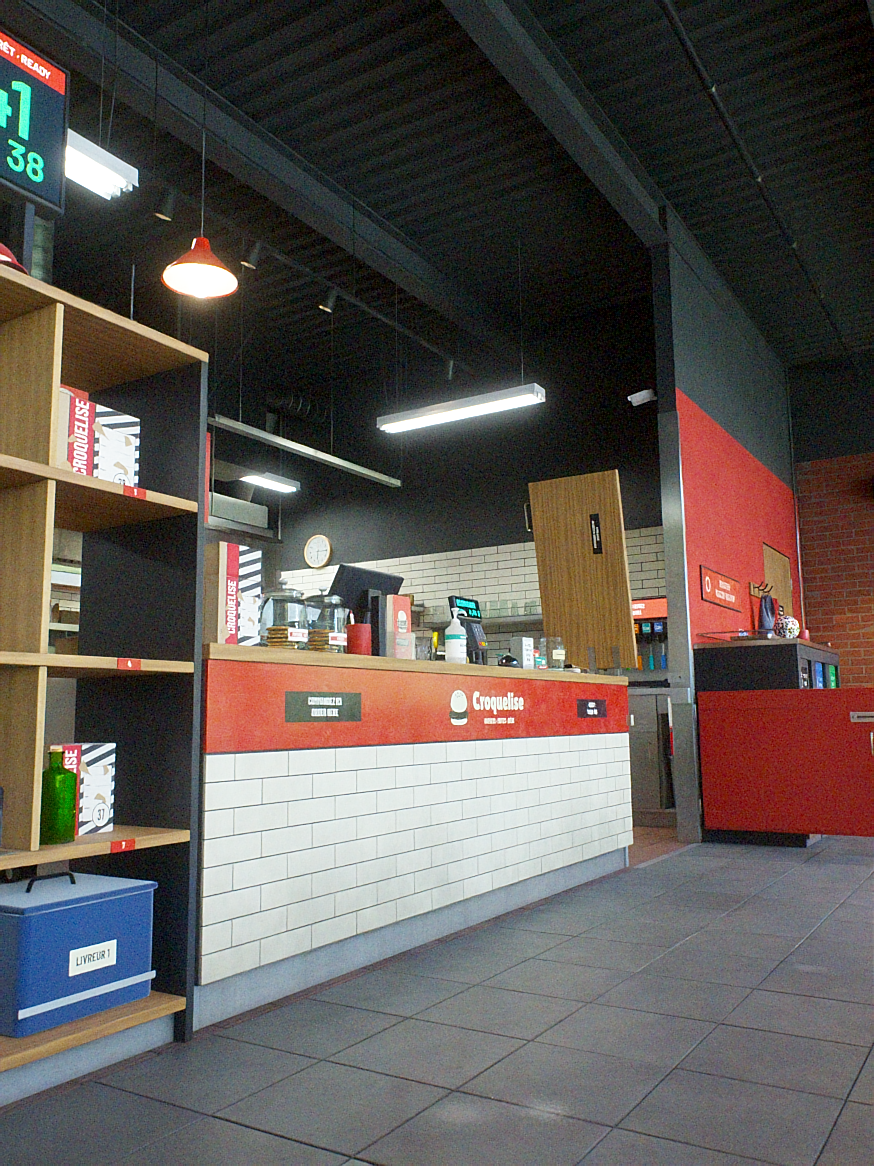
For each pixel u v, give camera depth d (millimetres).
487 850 3356
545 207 5986
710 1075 1902
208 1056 2047
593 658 4705
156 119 4618
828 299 7361
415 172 5601
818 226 6262
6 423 2073
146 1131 1675
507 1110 1746
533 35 4424
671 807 6222
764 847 5155
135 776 2316
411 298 7250
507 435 7843
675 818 6115
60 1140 1643
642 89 4867
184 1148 1607
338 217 5750
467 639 3928
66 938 1977
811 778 5099
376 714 2858
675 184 5706
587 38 4525
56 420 1998
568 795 3964
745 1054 2018
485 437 7955
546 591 4821
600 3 4304
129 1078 1927
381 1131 1663
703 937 3086
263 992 2416
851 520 8356
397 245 6296
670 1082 1869
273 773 2457
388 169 5530
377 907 2783
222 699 2323
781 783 5178
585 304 7351
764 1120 1689
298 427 9103
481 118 5055
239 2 4270
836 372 8571
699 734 5493
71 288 7041
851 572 8309
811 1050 2038
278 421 9253
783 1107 1743
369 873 2766
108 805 2198
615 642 4643
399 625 3075
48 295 1996
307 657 2600
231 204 5939
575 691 4111
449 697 3223
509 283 6980
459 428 8106
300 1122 1704
